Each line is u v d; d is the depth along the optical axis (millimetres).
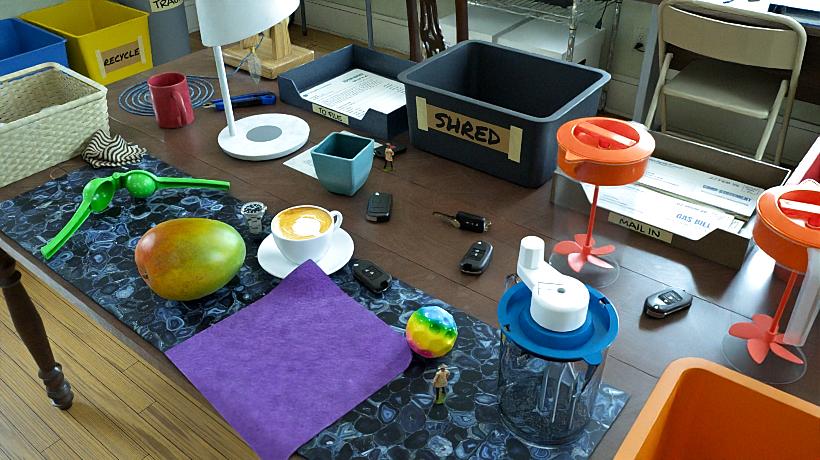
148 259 952
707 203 1195
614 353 927
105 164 1347
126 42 3307
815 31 2010
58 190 1279
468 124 1278
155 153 1401
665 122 2732
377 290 1017
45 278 1094
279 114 1503
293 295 1019
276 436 814
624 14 3006
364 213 1211
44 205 1238
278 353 926
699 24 2173
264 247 1098
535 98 1451
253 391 871
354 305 1004
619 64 3130
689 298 990
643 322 976
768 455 698
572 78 1379
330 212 1100
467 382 883
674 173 1278
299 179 1309
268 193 1269
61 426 1774
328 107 1548
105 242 1142
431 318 889
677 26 2248
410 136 1397
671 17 2236
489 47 1468
